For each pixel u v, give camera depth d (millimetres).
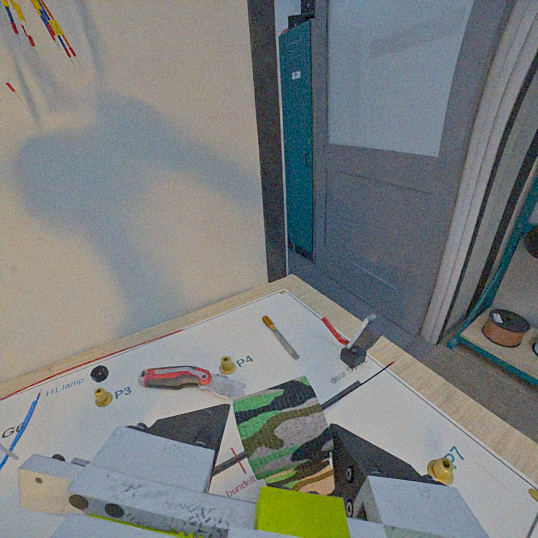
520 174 1189
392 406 327
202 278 521
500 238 1414
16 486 267
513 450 264
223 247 516
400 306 1625
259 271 585
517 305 1487
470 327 1445
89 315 433
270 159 479
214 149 429
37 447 302
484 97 935
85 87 307
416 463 263
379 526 83
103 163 355
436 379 353
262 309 524
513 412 1107
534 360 1202
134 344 460
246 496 253
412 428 298
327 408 336
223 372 396
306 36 1596
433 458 265
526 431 1035
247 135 446
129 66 321
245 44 378
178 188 427
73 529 68
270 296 559
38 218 340
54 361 430
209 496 84
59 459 95
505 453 262
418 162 1230
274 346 439
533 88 903
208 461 99
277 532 69
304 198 2237
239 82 400
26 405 354
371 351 413
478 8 856
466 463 257
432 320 1468
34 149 307
